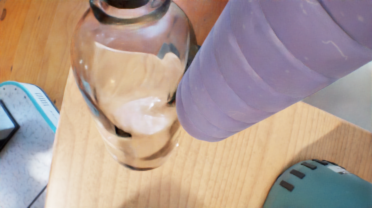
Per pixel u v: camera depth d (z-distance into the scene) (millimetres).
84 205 284
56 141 277
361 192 212
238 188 321
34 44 1090
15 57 1072
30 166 866
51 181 276
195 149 308
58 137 277
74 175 281
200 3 1242
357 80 514
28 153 863
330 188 242
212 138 52
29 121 862
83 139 283
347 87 545
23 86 855
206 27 1252
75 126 280
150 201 300
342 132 355
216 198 316
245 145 321
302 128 338
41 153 874
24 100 856
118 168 291
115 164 291
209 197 314
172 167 304
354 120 502
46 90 1110
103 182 288
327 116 347
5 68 1062
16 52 1073
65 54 1124
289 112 333
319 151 346
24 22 1074
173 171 304
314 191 255
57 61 1117
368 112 462
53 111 995
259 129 324
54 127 884
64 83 1127
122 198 293
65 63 1125
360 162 367
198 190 311
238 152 319
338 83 581
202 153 310
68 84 278
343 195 222
